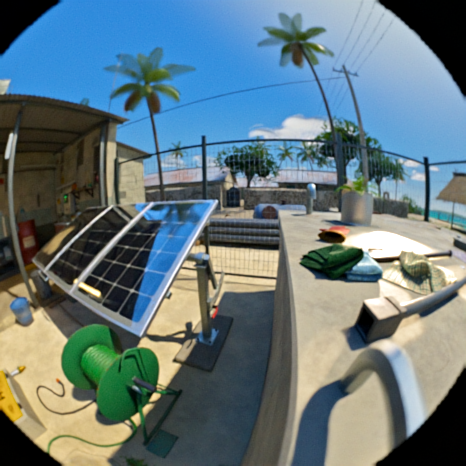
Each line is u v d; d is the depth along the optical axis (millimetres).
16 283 1457
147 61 6315
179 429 474
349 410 61
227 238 3640
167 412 571
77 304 1485
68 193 2498
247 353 1081
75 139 2317
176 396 695
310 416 73
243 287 2071
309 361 139
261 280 2220
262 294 1889
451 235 451
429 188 1001
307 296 269
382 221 1049
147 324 644
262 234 3470
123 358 410
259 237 3454
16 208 1990
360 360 82
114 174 2447
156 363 623
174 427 484
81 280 894
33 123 1144
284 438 59
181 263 933
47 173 2729
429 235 537
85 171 2491
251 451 222
